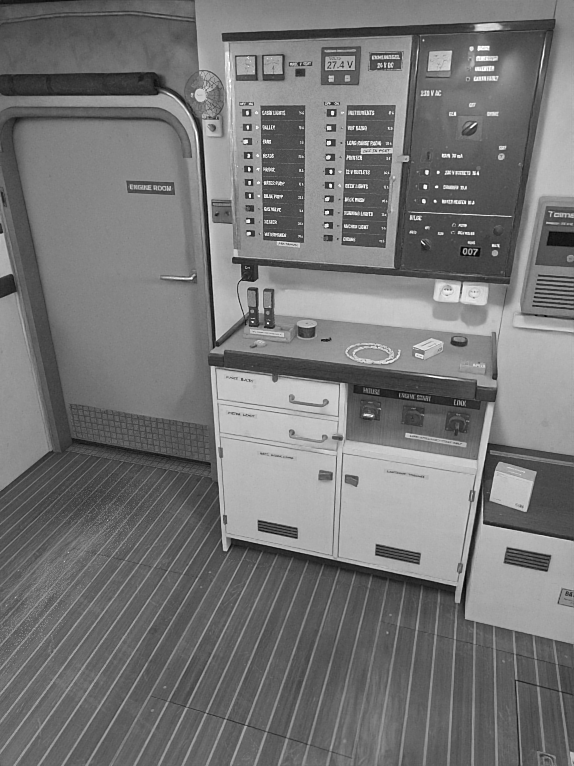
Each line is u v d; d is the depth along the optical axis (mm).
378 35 1679
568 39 1698
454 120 1719
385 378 1837
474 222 1821
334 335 2148
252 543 2414
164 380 2801
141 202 2439
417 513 2042
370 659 1946
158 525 2559
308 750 1679
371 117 1782
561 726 1740
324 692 1840
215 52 2002
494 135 1704
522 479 1890
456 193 1801
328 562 2332
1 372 2697
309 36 1732
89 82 2135
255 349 2035
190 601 2174
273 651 1976
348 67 1736
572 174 1838
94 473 2916
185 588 2231
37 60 2235
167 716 1773
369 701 1812
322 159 1878
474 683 1866
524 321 2043
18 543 2464
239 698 1824
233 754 1670
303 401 1986
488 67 1638
